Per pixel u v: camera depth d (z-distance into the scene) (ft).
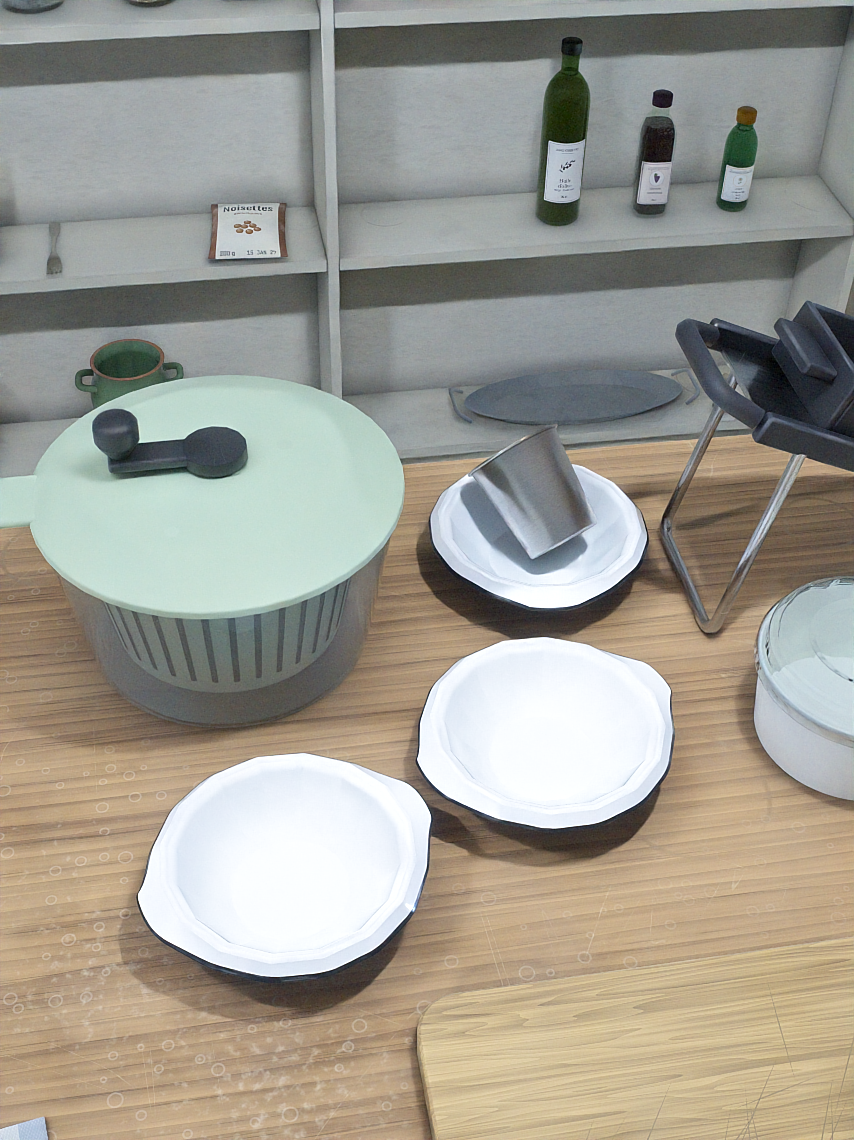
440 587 3.672
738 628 3.586
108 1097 2.648
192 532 3.020
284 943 2.862
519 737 3.282
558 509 3.572
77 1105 2.635
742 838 3.112
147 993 2.807
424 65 7.327
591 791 3.155
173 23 6.380
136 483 3.130
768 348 3.453
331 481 3.155
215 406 3.343
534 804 2.991
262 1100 2.651
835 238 7.964
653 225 7.631
